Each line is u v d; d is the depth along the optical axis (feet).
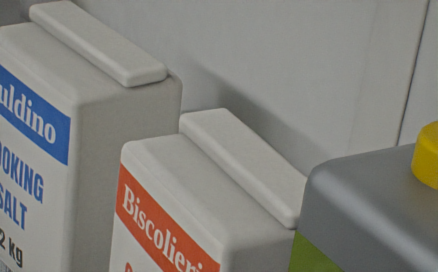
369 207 1.627
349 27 2.618
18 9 3.397
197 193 2.096
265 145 2.204
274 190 2.067
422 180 1.680
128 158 2.230
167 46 3.246
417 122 2.500
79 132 2.418
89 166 2.472
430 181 1.670
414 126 2.510
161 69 2.458
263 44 2.888
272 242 2.025
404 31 2.464
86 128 2.424
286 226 2.023
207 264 2.028
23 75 2.505
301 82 2.795
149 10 3.286
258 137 2.231
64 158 2.447
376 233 1.604
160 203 2.140
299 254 1.757
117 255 2.328
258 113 2.960
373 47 2.551
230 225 2.016
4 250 2.751
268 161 2.153
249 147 2.192
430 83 2.446
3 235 2.733
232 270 2.011
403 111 2.521
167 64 3.264
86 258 2.588
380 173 1.692
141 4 3.314
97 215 2.543
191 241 2.062
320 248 1.712
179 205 2.089
